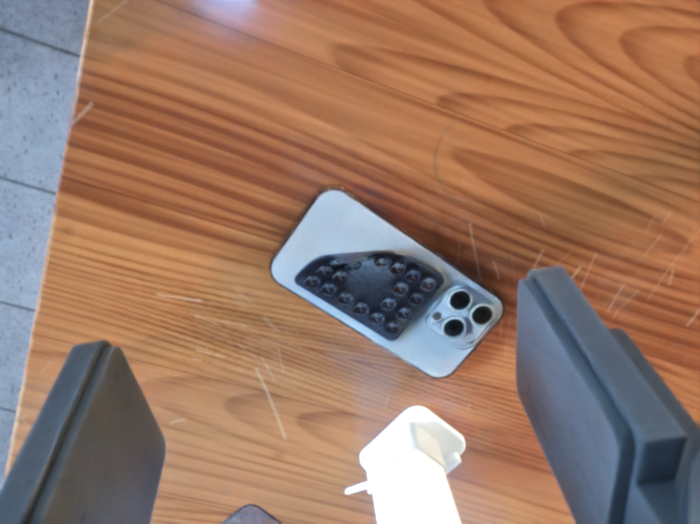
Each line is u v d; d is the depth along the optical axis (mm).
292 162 339
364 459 419
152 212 345
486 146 343
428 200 353
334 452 422
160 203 343
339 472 430
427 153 342
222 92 321
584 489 85
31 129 1195
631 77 334
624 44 326
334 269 351
